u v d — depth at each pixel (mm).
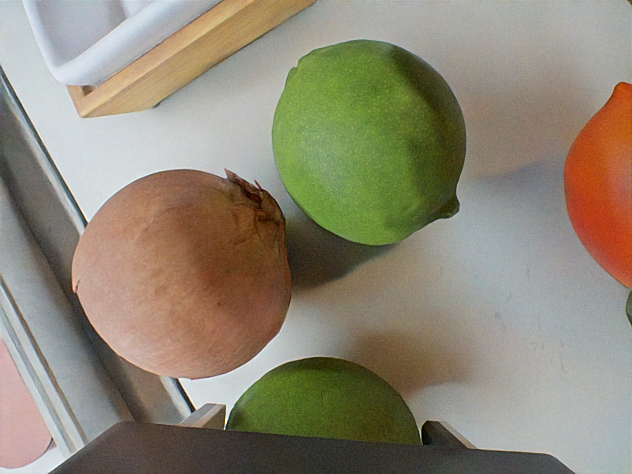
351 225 115
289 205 168
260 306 114
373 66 103
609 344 140
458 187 152
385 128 100
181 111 181
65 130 196
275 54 170
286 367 132
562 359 143
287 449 69
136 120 186
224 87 176
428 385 154
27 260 183
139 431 71
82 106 150
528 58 147
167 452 64
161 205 106
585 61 142
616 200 100
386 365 158
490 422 149
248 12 140
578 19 143
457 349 152
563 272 143
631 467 137
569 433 142
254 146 172
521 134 147
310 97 106
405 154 101
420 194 107
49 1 146
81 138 194
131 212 105
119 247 101
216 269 105
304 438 74
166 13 130
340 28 164
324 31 165
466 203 152
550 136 145
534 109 146
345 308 162
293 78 115
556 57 145
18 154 203
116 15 164
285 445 70
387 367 158
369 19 161
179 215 105
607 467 139
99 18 160
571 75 143
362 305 160
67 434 156
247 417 118
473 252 151
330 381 121
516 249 147
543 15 146
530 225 146
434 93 105
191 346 106
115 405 176
